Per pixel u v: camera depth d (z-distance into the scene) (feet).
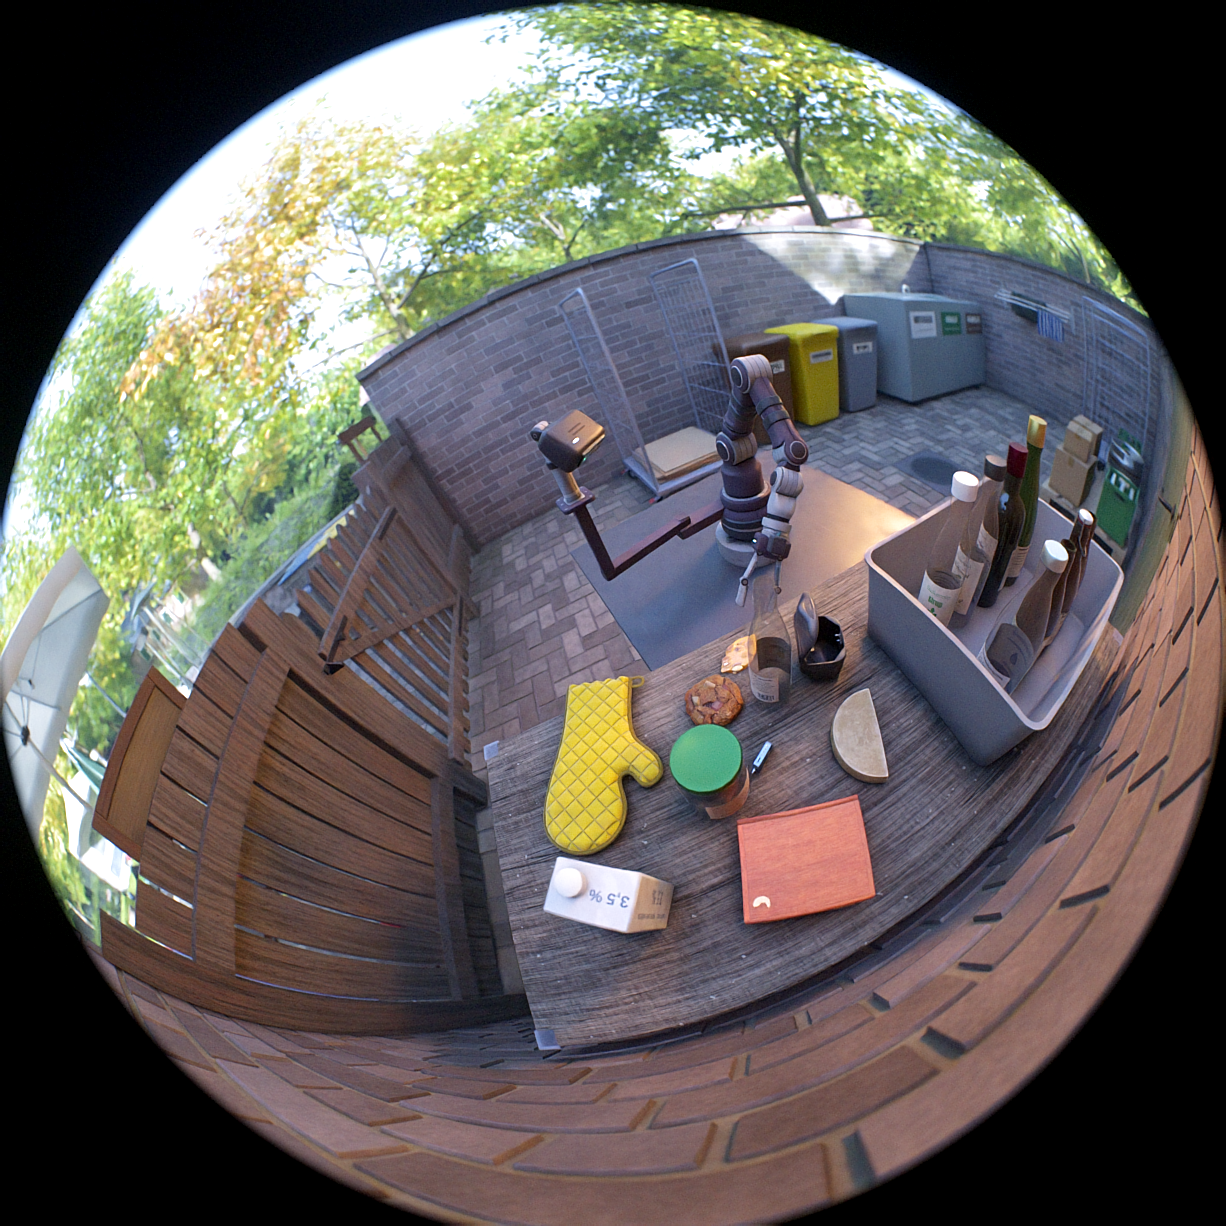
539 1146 0.232
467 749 5.505
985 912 0.526
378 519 5.709
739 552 2.588
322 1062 0.445
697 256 6.797
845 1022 0.502
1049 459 4.826
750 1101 0.303
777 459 1.688
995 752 0.971
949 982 0.345
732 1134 0.203
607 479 10.564
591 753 1.882
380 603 4.912
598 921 0.966
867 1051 0.296
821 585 2.151
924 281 7.203
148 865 0.630
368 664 4.106
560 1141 0.248
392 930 2.348
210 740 1.642
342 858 2.375
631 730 1.931
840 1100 0.177
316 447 93.955
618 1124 0.320
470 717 6.368
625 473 10.588
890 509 2.498
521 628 7.512
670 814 1.617
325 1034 0.914
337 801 2.697
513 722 5.963
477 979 2.783
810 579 2.370
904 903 0.935
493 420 8.624
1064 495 3.588
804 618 1.563
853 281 7.465
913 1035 0.259
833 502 2.791
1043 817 0.716
